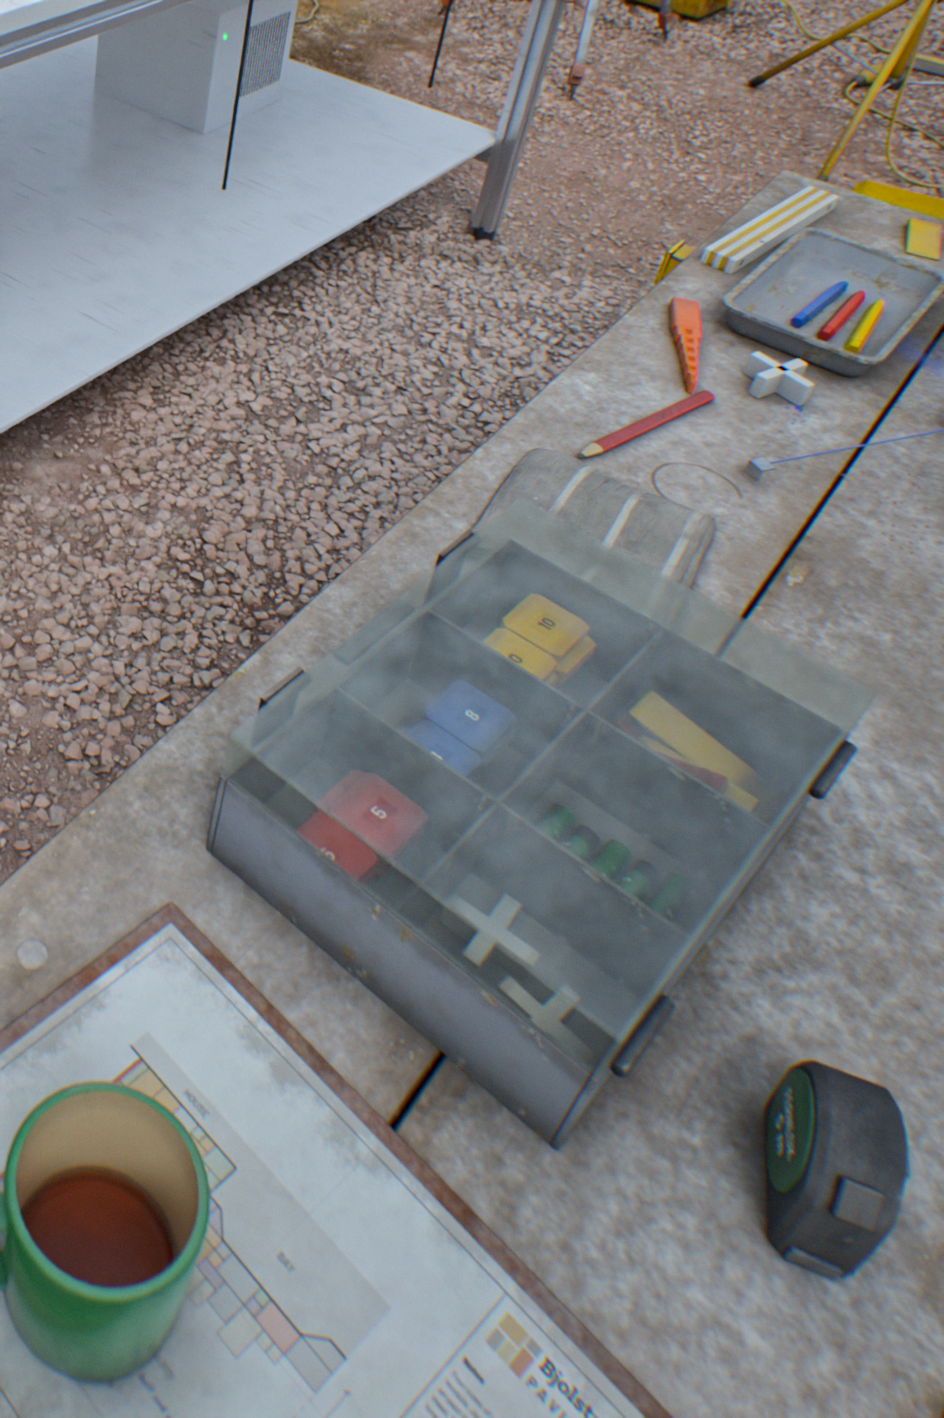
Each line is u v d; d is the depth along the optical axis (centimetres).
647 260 292.2
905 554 98.2
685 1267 58.8
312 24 406.5
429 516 100.1
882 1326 57.2
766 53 397.7
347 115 293.2
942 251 136.9
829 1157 56.9
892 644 90.6
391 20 411.6
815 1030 67.9
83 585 203.9
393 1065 65.8
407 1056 66.2
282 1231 59.2
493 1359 55.4
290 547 211.5
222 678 188.1
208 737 82.3
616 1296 57.8
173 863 74.9
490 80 373.2
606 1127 63.7
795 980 70.2
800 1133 58.7
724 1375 55.5
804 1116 58.8
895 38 411.2
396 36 401.0
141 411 239.6
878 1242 56.7
